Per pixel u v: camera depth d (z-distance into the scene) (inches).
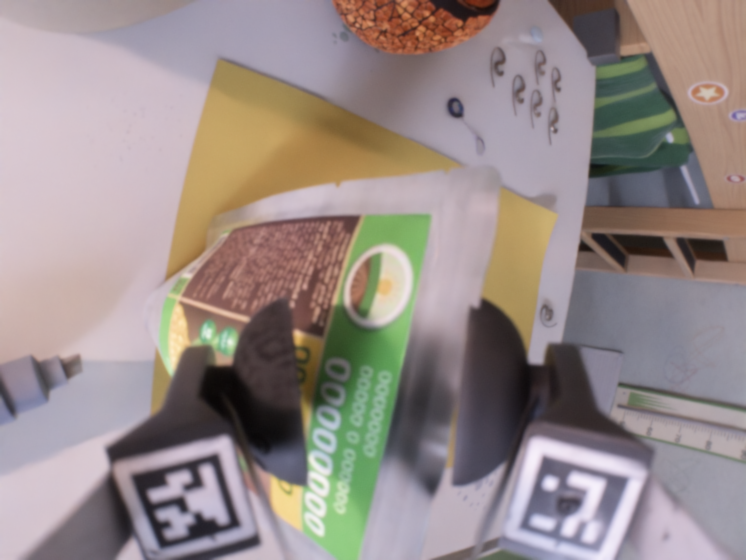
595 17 16.85
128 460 2.08
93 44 5.85
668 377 47.01
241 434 2.77
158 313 6.46
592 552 2.13
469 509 13.60
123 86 6.33
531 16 13.89
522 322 14.27
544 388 3.27
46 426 5.86
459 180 3.74
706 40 14.69
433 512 12.37
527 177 13.91
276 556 8.94
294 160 8.59
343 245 4.62
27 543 5.65
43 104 5.50
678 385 45.73
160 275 7.14
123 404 6.79
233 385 3.27
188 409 2.47
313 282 4.70
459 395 2.93
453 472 3.04
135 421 6.93
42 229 5.74
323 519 4.08
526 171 13.86
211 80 7.31
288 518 4.53
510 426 3.04
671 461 43.51
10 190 5.34
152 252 7.02
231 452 2.41
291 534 4.51
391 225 4.27
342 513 3.93
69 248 6.07
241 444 2.89
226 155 7.69
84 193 6.15
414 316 3.84
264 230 5.67
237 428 2.95
